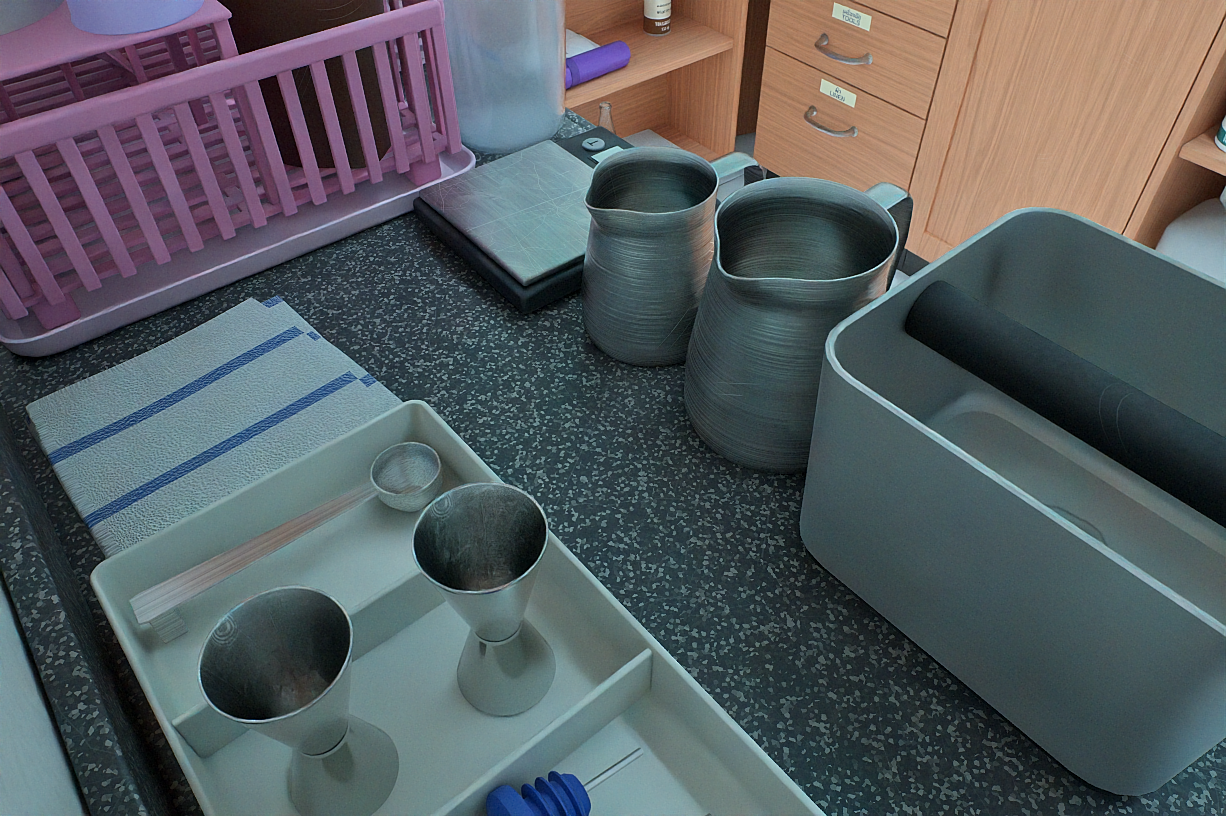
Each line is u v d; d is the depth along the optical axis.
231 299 0.515
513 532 0.308
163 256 0.493
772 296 0.354
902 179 1.732
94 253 0.496
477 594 0.270
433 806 0.312
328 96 0.500
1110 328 0.376
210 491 0.400
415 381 0.466
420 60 0.567
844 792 0.317
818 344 0.367
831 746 0.329
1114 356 0.380
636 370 0.471
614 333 0.460
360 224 0.552
